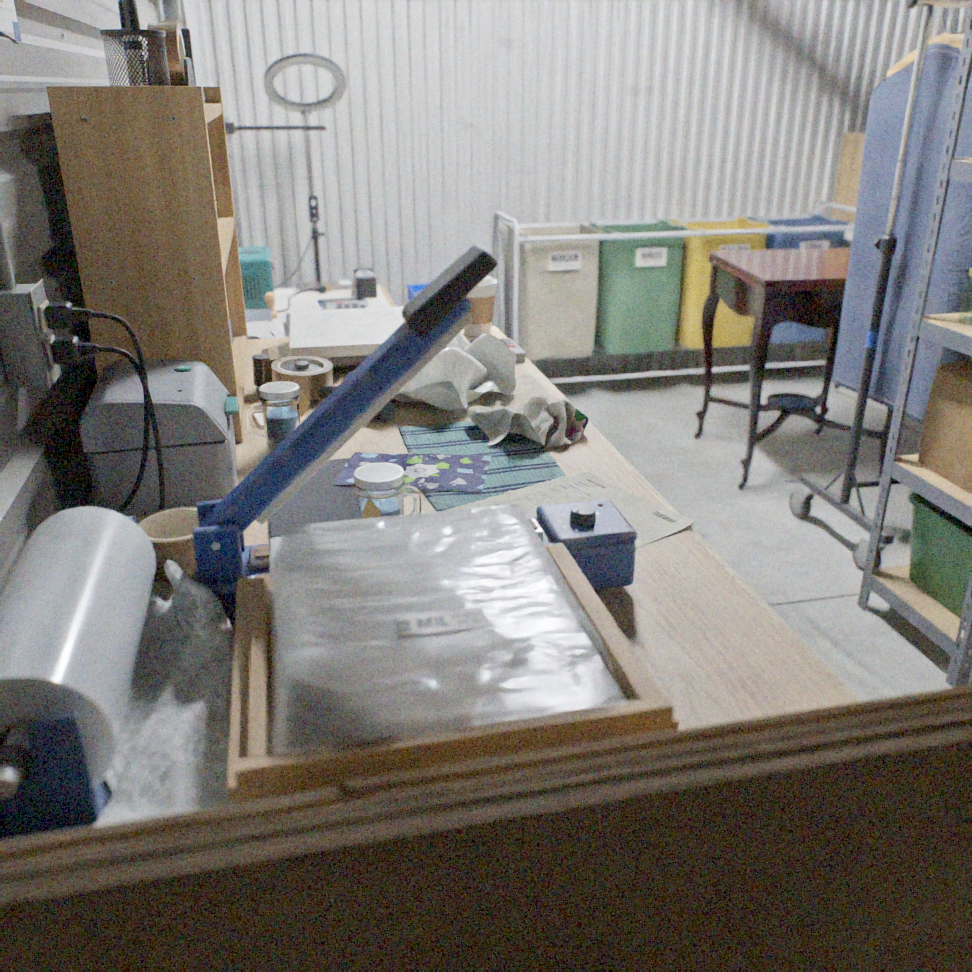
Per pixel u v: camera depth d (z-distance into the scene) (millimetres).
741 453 3777
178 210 1241
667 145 4366
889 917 621
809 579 2811
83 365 1412
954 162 2137
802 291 3131
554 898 541
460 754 629
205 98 1729
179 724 706
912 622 2437
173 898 478
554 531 946
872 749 560
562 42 4080
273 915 498
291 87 3908
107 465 1098
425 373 1508
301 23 3822
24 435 1097
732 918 585
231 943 499
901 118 2587
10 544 947
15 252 1063
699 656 867
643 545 1077
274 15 3800
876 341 2720
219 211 1813
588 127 4251
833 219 4409
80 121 1174
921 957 648
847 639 2506
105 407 1071
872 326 2704
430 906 521
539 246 4005
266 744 624
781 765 548
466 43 4006
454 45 3996
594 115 4248
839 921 611
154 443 1102
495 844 514
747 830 556
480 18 3979
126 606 709
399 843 498
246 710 673
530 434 1345
